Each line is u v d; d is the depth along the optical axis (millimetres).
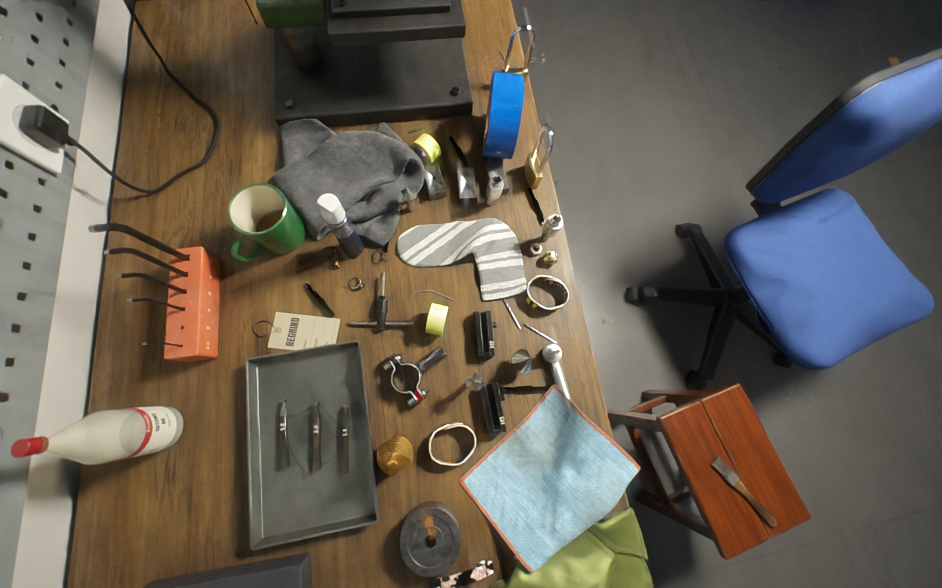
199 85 699
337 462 536
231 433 541
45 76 506
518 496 534
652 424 1041
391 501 527
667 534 1296
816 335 979
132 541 498
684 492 1185
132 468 522
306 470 531
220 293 595
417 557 488
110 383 550
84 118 613
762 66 1903
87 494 510
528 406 572
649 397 1376
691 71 1870
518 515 521
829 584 1279
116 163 668
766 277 1035
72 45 554
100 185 628
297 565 468
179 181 644
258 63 720
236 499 518
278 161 665
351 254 609
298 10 558
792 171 869
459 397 571
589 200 1639
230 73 710
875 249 1035
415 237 632
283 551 504
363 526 517
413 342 590
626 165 1698
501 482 540
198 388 555
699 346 1485
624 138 1738
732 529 903
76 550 493
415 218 648
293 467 531
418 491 533
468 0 792
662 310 1518
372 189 627
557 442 554
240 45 729
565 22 1915
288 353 551
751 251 1051
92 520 503
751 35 1958
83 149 517
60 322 532
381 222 631
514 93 571
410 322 583
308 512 517
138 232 467
